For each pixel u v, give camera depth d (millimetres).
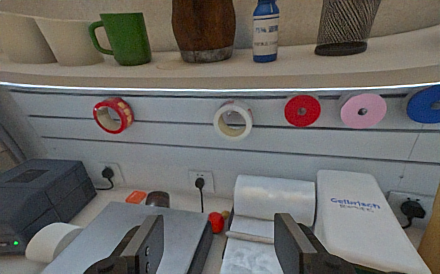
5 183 784
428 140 603
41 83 495
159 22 643
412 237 704
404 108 569
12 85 850
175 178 883
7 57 635
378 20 533
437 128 587
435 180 646
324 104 615
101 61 580
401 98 570
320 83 359
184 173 860
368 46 474
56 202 786
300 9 551
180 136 781
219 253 683
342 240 461
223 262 602
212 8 445
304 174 730
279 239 117
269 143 709
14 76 502
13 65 552
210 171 824
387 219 499
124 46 499
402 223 730
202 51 478
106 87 461
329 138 655
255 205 632
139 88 443
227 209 824
